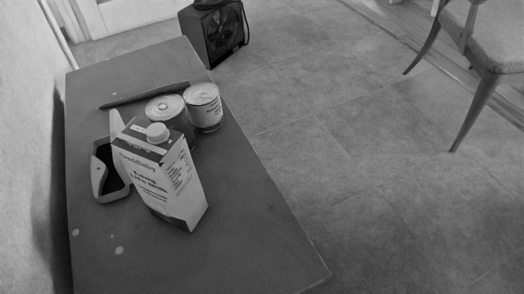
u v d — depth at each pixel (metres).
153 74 0.876
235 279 0.492
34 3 0.953
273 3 2.188
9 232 0.439
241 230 0.549
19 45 0.724
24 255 0.455
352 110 1.414
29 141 0.617
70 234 0.553
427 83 1.522
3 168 0.485
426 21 1.948
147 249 0.531
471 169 1.164
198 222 0.557
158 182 0.448
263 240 0.535
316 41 1.815
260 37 1.874
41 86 0.793
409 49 1.730
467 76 1.550
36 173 0.600
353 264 0.956
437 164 1.190
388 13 2.030
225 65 1.696
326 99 1.471
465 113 1.370
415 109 1.401
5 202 0.457
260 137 1.332
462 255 0.946
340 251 0.987
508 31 0.979
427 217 1.044
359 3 2.142
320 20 1.987
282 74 1.615
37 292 0.450
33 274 0.459
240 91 1.540
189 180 0.489
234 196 0.596
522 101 1.408
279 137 1.326
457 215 1.040
